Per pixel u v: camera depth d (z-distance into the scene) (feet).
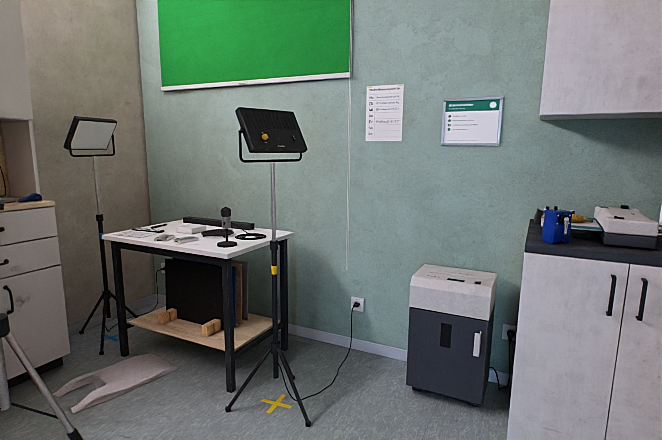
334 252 8.439
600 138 6.138
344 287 8.461
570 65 5.313
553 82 5.424
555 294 4.876
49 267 7.295
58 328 7.507
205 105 9.330
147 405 6.653
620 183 6.114
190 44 9.178
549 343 4.989
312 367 7.848
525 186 6.685
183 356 8.216
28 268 6.972
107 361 8.000
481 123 6.817
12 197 7.040
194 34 9.092
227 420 6.306
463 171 7.075
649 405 4.625
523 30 6.362
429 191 7.386
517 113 6.574
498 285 7.109
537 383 5.121
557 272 4.831
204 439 5.892
